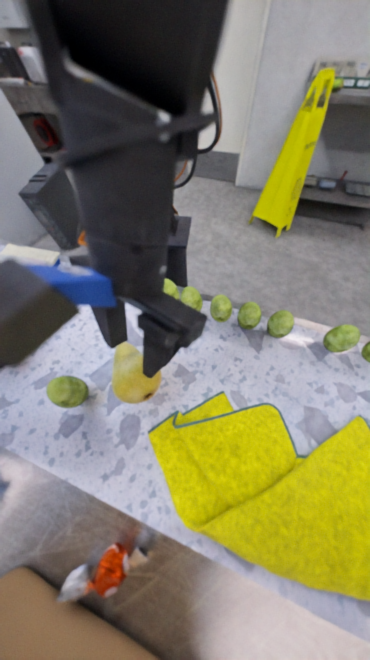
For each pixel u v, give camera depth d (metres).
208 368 0.261
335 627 0.147
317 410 0.232
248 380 0.252
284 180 1.465
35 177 1.373
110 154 0.071
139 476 0.197
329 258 1.621
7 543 0.172
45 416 0.228
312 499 0.175
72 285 0.089
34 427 0.222
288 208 1.605
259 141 1.979
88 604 0.153
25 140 1.468
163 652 0.141
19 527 0.178
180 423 0.217
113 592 0.144
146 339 0.144
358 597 0.145
